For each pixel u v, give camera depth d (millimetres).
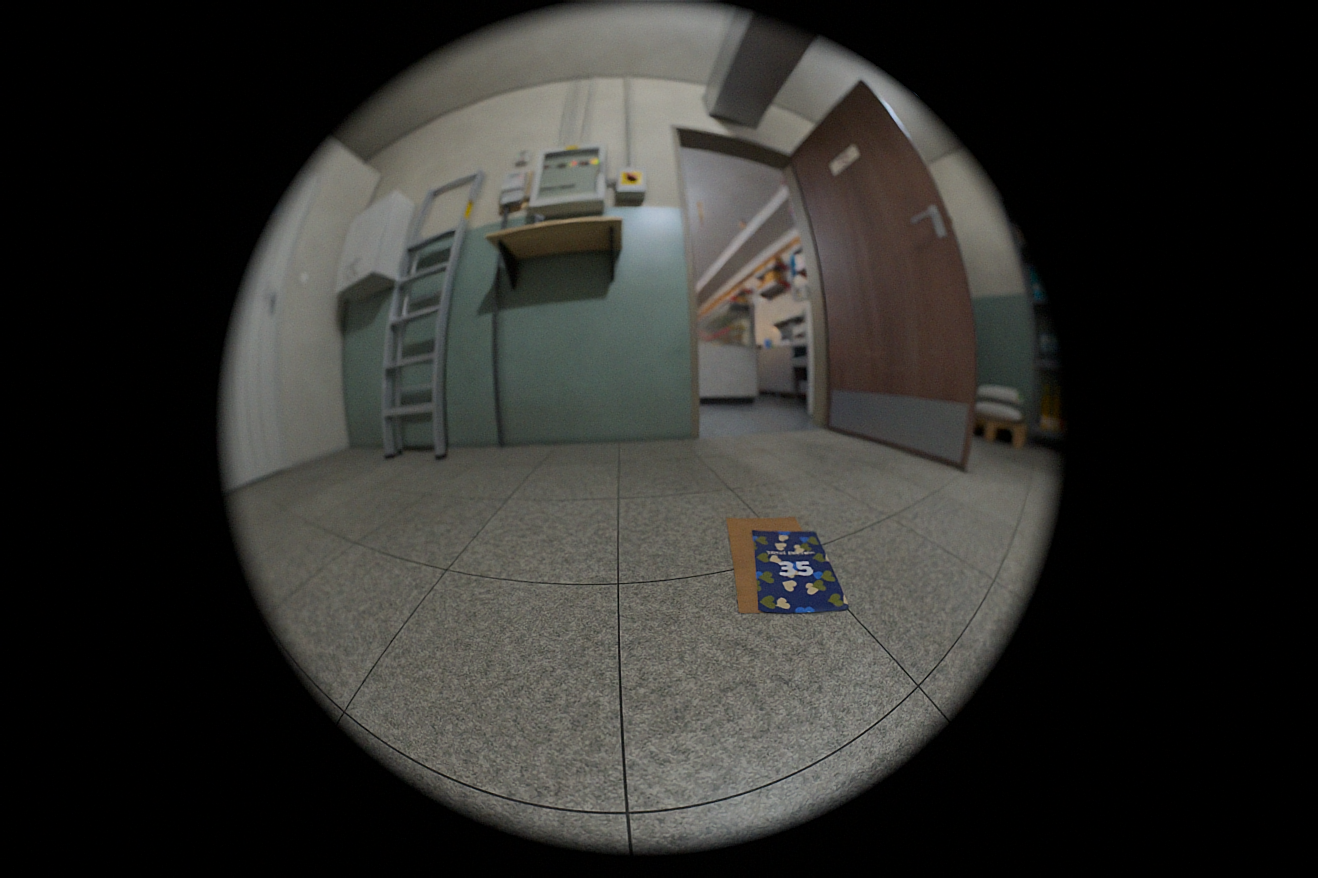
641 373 1195
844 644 162
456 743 64
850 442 1005
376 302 952
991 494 254
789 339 3611
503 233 781
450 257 862
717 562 367
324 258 556
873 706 73
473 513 511
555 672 178
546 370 1153
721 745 95
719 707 136
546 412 1186
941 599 136
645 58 559
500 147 851
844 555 315
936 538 250
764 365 4388
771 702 128
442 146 753
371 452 997
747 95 639
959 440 466
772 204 2874
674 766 81
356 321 944
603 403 1203
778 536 409
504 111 752
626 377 1192
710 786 56
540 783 53
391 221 710
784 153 988
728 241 4454
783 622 226
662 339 1176
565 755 87
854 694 98
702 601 287
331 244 566
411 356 1056
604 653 211
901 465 631
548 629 238
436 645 167
